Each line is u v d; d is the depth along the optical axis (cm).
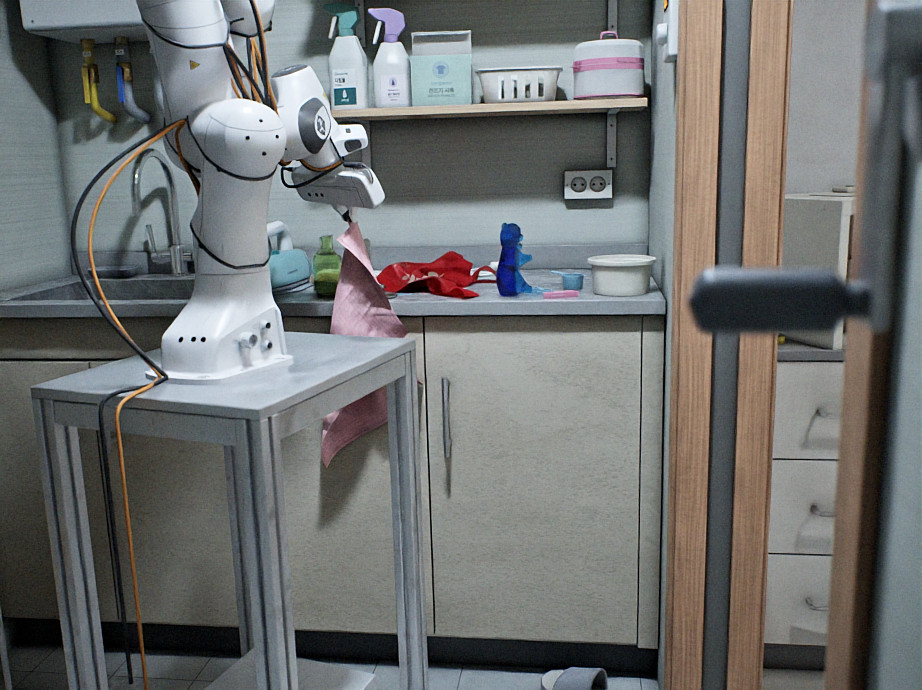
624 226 224.8
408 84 211.5
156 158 224.4
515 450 188.6
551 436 186.9
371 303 178.6
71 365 198.3
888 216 32.6
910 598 46.9
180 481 200.6
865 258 34.0
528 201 226.7
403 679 162.5
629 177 222.1
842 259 178.3
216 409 114.2
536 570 193.6
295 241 237.0
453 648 206.7
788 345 187.6
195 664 210.3
